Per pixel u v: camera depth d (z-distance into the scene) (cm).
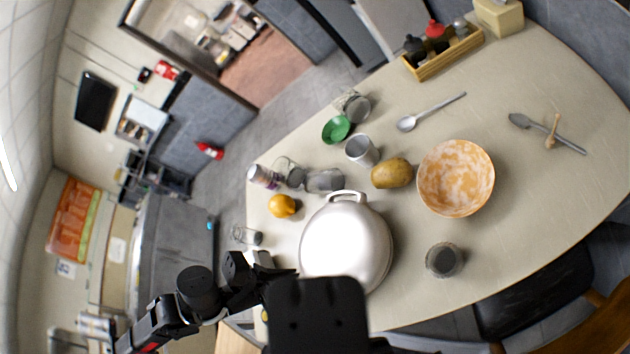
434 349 67.4
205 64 489.7
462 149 39.2
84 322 89.9
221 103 257.7
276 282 9.9
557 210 24.9
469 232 36.5
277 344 8.3
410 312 37.4
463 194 39.6
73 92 177.1
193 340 144.9
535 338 46.2
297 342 8.3
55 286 173.1
